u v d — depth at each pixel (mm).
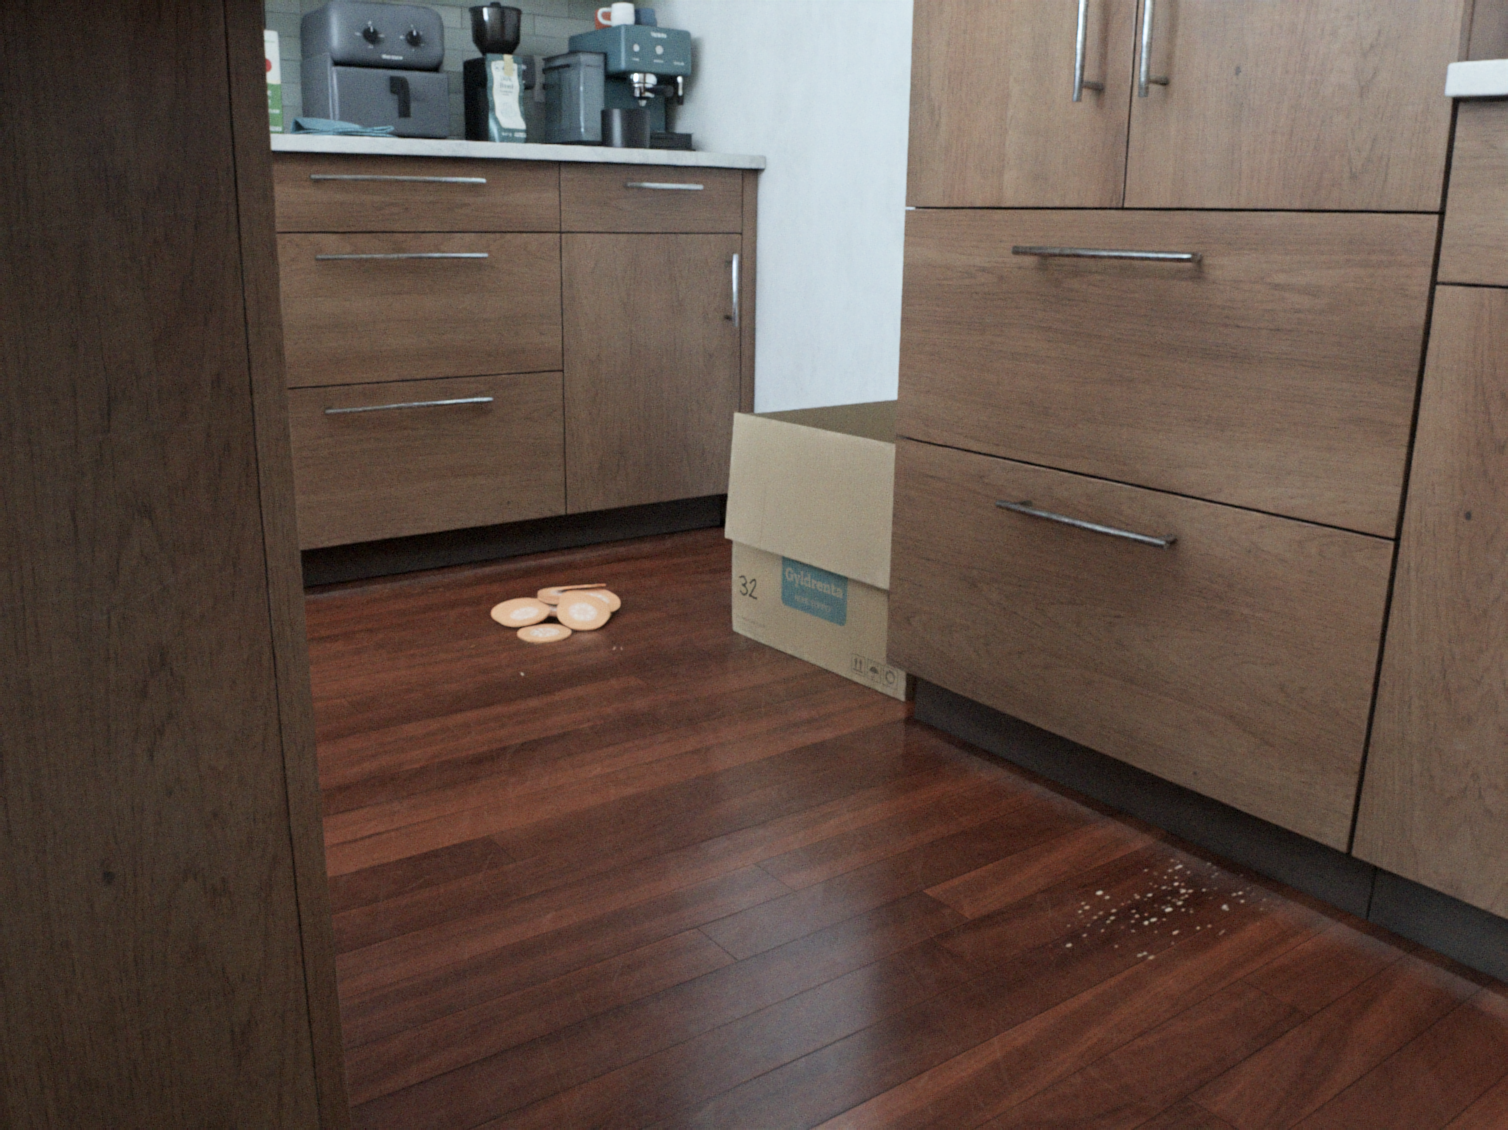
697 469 3115
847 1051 1198
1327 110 1264
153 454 654
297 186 2420
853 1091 1142
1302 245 1309
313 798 749
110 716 670
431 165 2564
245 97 642
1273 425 1367
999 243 1647
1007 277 1644
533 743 1904
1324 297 1298
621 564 2907
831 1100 1129
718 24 3076
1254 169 1340
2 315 599
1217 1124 1098
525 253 2727
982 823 1666
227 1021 746
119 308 629
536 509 2880
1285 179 1313
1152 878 1526
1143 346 1489
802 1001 1277
